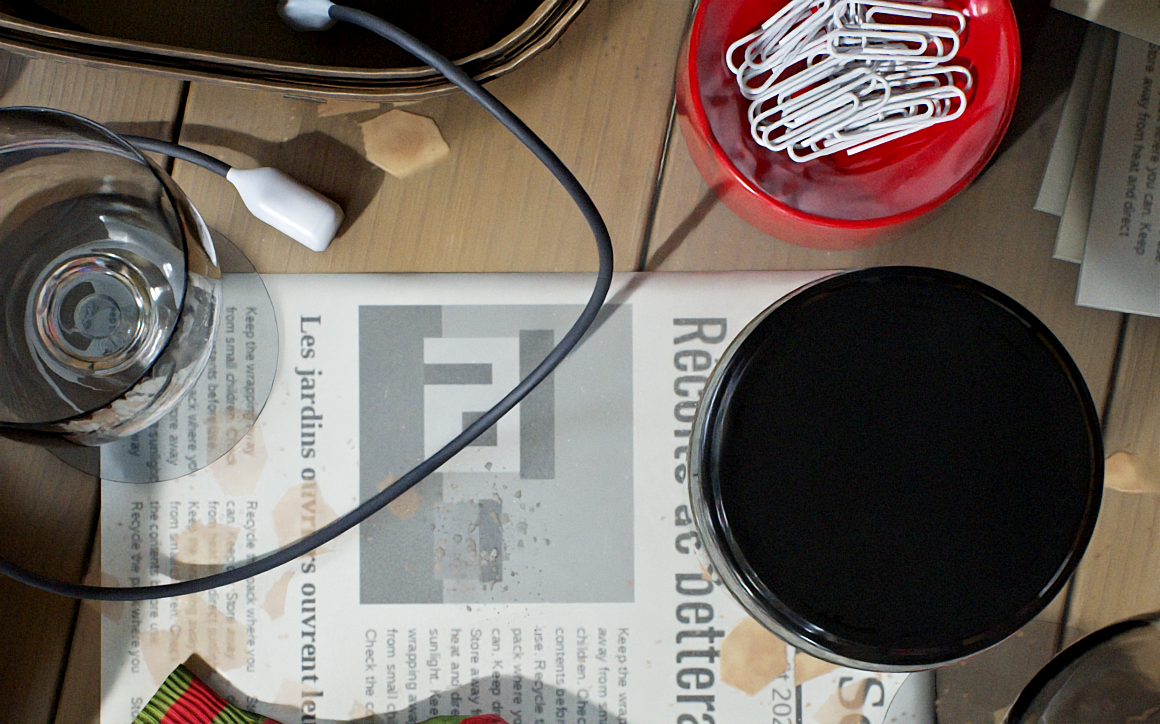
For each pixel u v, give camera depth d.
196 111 0.654
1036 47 0.655
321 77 0.571
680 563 0.650
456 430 0.652
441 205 0.654
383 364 0.652
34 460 0.651
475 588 0.650
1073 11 0.645
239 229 0.653
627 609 0.650
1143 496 0.652
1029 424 0.540
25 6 0.655
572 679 0.649
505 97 0.655
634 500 0.651
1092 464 0.540
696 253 0.654
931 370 0.541
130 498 0.651
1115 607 0.651
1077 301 0.643
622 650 0.650
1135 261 0.643
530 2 0.656
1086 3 0.645
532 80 0.655
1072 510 0.539
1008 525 0.539
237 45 0.643
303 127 0.654
